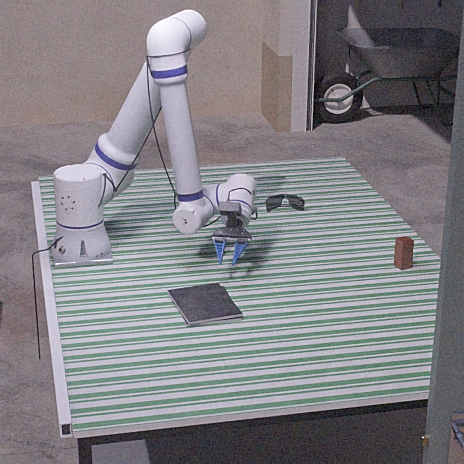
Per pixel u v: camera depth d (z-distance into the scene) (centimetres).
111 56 758.3
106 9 745.0
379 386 285.7
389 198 634.8
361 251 368.2
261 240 376.4
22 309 498.0
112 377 289.1
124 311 325.2
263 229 385.7
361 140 737.8
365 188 425.6
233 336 311.0
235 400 278.7
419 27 797.7
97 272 350.9
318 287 341.6
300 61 736.0
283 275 349.8
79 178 346.4
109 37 752.9
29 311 496.2
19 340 470.3
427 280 347.0
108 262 356.8
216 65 776.7
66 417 271.3
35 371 445.7
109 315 322.7
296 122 752.5
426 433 225.3
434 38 789.7
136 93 350.1
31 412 416.7
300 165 450.7
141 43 759.2
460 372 216.9
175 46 326.4
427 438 224.0
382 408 283.0
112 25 750.1
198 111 787.2
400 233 383.2
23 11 733.9
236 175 354.5
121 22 750.6
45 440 399.1
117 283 343.3
